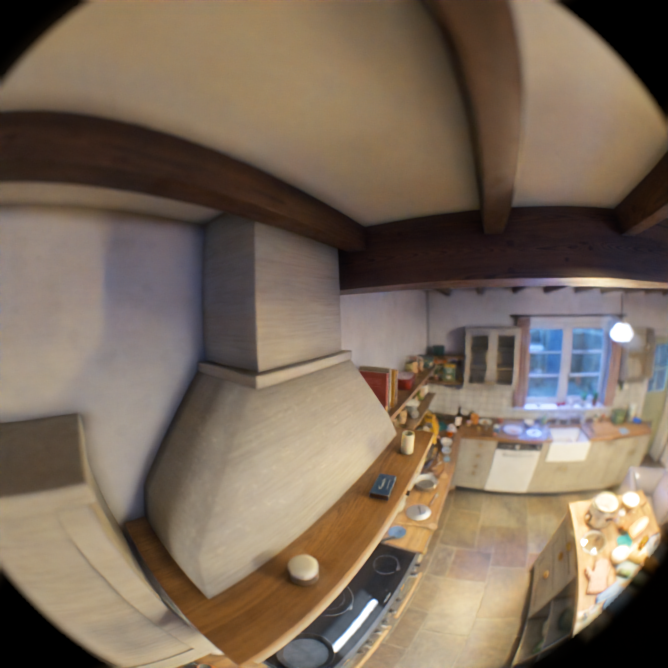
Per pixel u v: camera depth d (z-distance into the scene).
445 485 1.601
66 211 0.330
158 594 0.208
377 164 0.410
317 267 0.717
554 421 2.057
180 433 0.532
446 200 0.543
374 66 0.173
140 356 0.527
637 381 1.198
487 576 0.991
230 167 0.360
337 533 0.485
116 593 0.125
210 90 0.193
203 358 0.686
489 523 1.673
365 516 0.544
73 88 0.079
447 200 0.542
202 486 0.398
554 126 0.170
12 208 0.192
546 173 0.303
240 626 0.183
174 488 0.424
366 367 1.429
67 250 0.352
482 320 2.752
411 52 0.140
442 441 2.274
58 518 0.119
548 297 2.188
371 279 0.789
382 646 0.568
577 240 0.394
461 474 2.374
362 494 0.646
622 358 1.398
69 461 0.197
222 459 0.422
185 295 0.638
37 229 0.271
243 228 0.549
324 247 0.747
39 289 0.299
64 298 0.357
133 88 0.140
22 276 0.255
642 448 0.755
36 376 0.287
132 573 0.173
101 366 0.437
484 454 2.224
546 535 1.096
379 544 1.103
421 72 0.170
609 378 1.553
